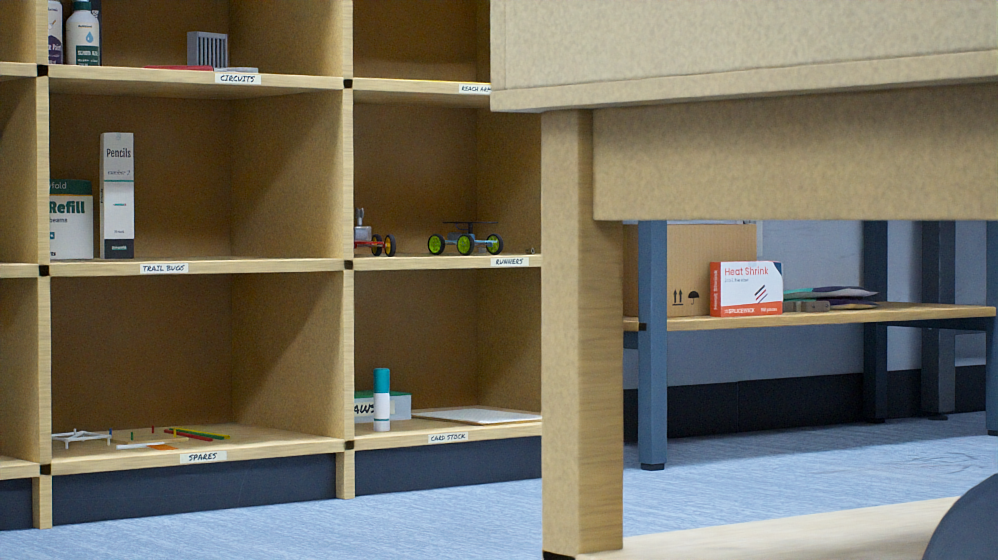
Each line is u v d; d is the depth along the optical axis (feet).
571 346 4.918
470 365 12.035
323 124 10.320
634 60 4.586
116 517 9.576
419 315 11.814
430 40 11.821
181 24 10.873
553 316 4.971
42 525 9.273
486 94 10.693
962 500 4.690
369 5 11.570
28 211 9.305
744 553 4.925
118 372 10.697
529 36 4.886
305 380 10.500
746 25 4.301
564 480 4.948
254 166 10.868
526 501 10.148
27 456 9.361
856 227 13.966
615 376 4.970
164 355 10.853
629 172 4.803
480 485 10.755
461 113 11.961
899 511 5.618
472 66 12.001
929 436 13.086
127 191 10.302
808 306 12.346
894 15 3.976
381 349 11.664
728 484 10.772
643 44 4.561
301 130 10.487
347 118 10.191
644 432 11.354
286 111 10.600
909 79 3.948
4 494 9.247
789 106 4.385
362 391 11.347
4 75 9.126
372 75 11.591
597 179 4.897
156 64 10.791
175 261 9.689
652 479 10.984
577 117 4.889
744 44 4.306
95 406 10.624
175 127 10.864
